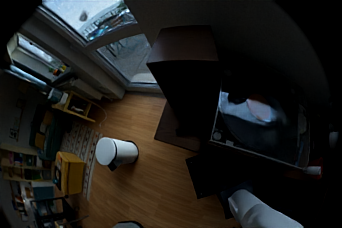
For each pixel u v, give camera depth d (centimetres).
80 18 28.0
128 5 24.3
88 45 57.4
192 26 19.3
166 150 113.7
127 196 117.2
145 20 27.1
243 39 20.9
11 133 80.0
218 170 65.5
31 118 142.6
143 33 47.2
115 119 145.5
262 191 68.2
